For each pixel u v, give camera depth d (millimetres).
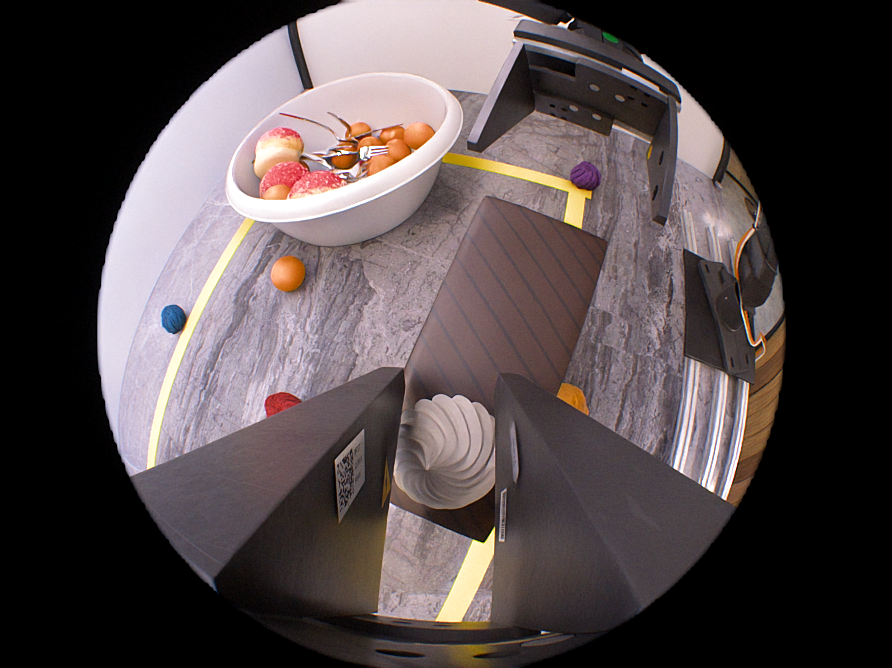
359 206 413
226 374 448
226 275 517
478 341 122
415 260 496
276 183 455
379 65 651
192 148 488
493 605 63
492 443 99
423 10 453
